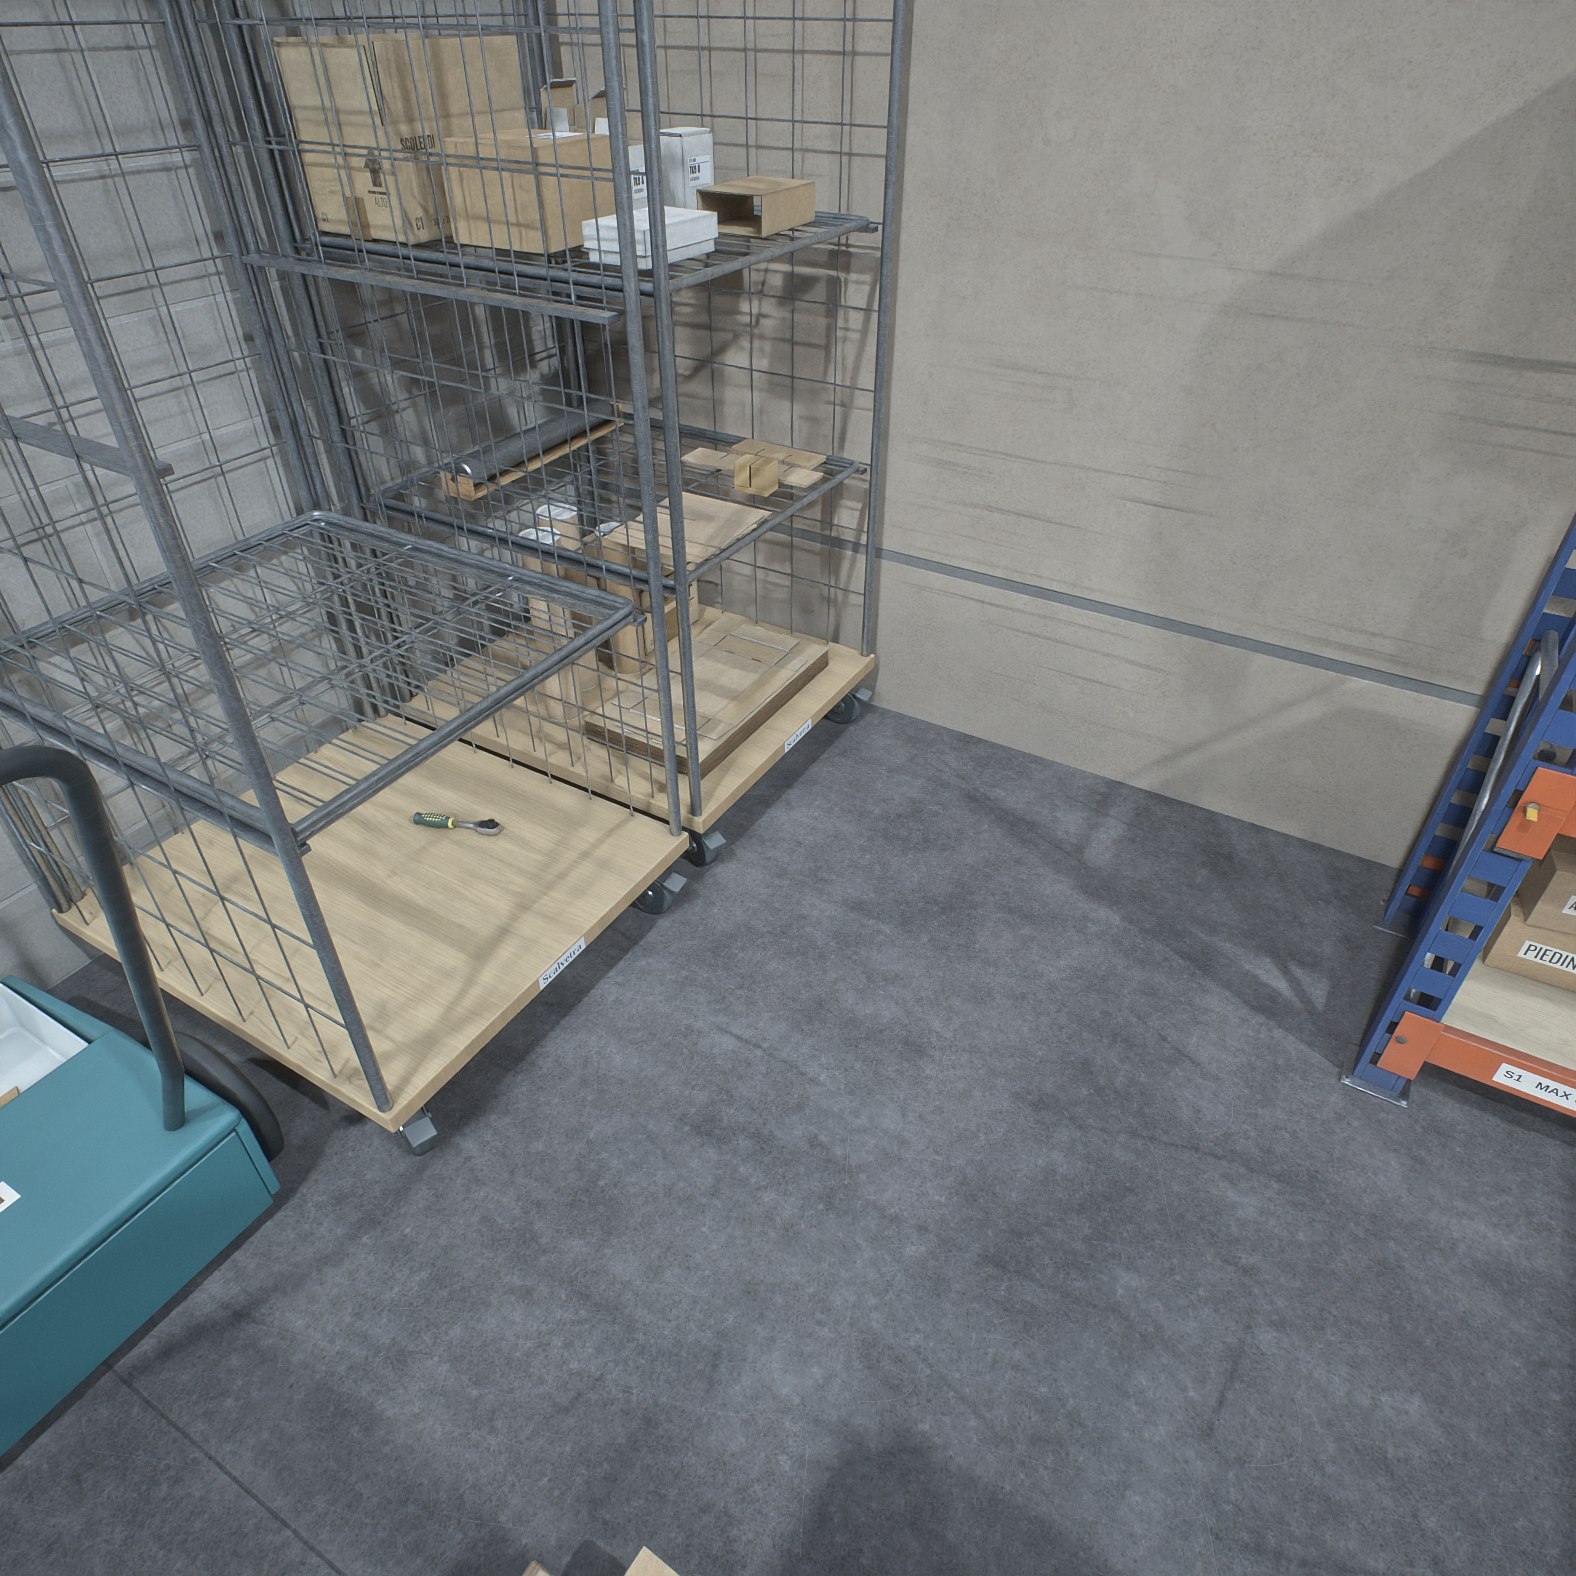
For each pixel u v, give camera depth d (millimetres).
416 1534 1198
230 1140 1384
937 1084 1694
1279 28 1527
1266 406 1796
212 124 1582
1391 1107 1663
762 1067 1719
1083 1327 1387
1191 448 1895
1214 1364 1350
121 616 1751
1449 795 1797
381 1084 1420
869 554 2292
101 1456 1260
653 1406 1307
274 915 1758
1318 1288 1430
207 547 1843
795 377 2168
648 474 1512
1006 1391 1323
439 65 1596
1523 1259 1464
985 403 2046
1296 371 1746
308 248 1734
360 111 1560
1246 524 1915
